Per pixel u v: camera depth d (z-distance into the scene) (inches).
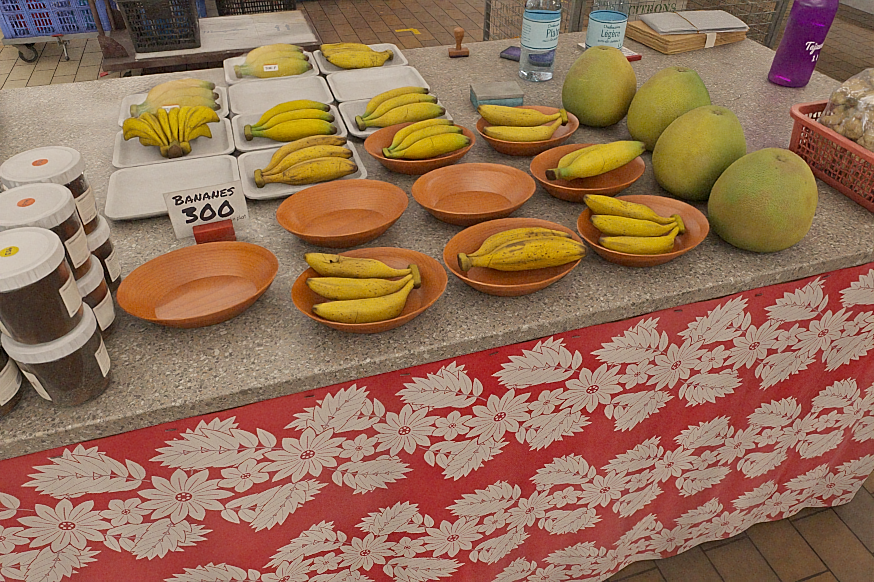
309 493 34.43
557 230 34.72
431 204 38.59
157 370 28.19
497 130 43.37
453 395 32.51
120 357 28.79
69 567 31.69
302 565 38.90
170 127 42.77
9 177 26.99
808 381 43.76
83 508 29.31
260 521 33.75
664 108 41.90
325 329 30.35
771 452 48.64
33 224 24.48
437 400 32.38
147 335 29.92
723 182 34.63
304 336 29.96
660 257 32.81
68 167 27.72
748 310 36.16
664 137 38.82
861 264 37.09
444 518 39.22
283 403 29.08
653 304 32.70
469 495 38.48
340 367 28.49
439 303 31.90
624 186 38.43
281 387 28.04
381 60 55.88
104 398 26.92
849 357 43.75
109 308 29.13
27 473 26.84
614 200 35.07
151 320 28.68
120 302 29.42
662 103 41.95
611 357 34.72
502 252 31.87
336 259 30.69
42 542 29.90
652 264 33.92
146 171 40.91
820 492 57.68
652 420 40.27
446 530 40.02
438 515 38.94
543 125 46.94
